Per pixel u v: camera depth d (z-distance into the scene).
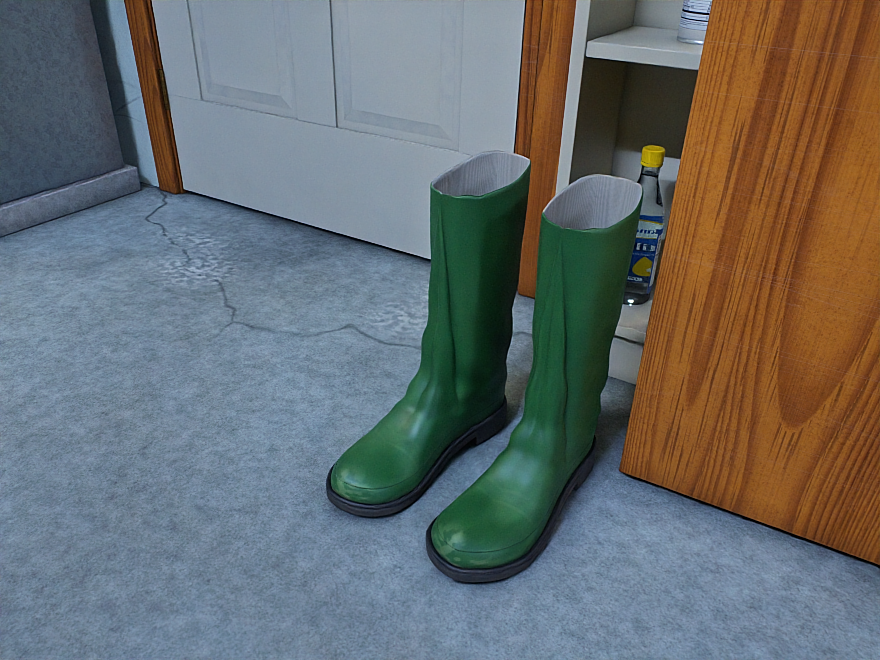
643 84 1.054
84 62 1.567
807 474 0.772
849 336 0.687
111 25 1.624
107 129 1.659
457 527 0.756
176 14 1.506
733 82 0.640
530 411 0.800
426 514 0.844
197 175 1.694
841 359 0.700
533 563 0.784
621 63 1.031
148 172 1.786
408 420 0.878
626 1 0.975
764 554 0.803
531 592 0.751
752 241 0.693
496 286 0.838
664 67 1.029
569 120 0.947
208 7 1.452
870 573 0.783
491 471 0.813
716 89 0.649
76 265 1.396
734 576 0.775
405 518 0.838
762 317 0.721
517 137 1.209
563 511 0.853
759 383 0.753
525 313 1.270
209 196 1.739
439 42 1.213
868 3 0.567
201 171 1.681
